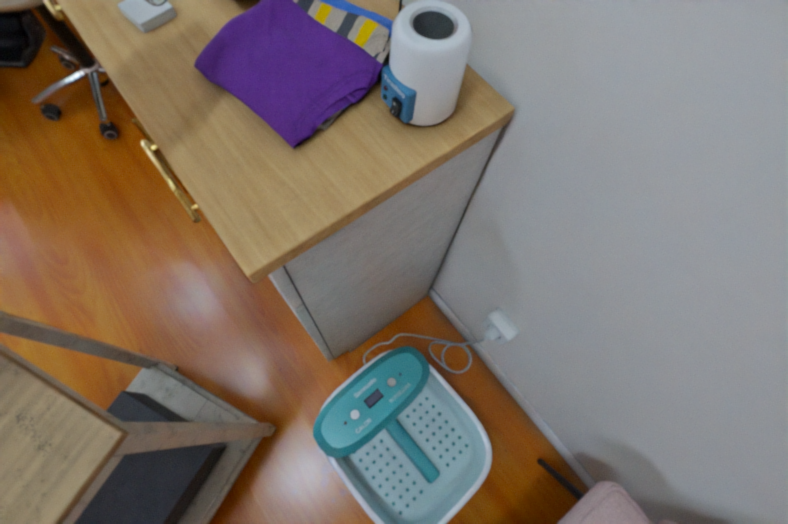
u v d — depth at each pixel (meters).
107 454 0.418
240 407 1.162
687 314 0.509
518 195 0.650
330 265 0.563
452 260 1.017
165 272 1.300
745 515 0.646
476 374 1.238
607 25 0.388
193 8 0.556
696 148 0.386
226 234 0.432
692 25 0.333
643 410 0.710
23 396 0.432
